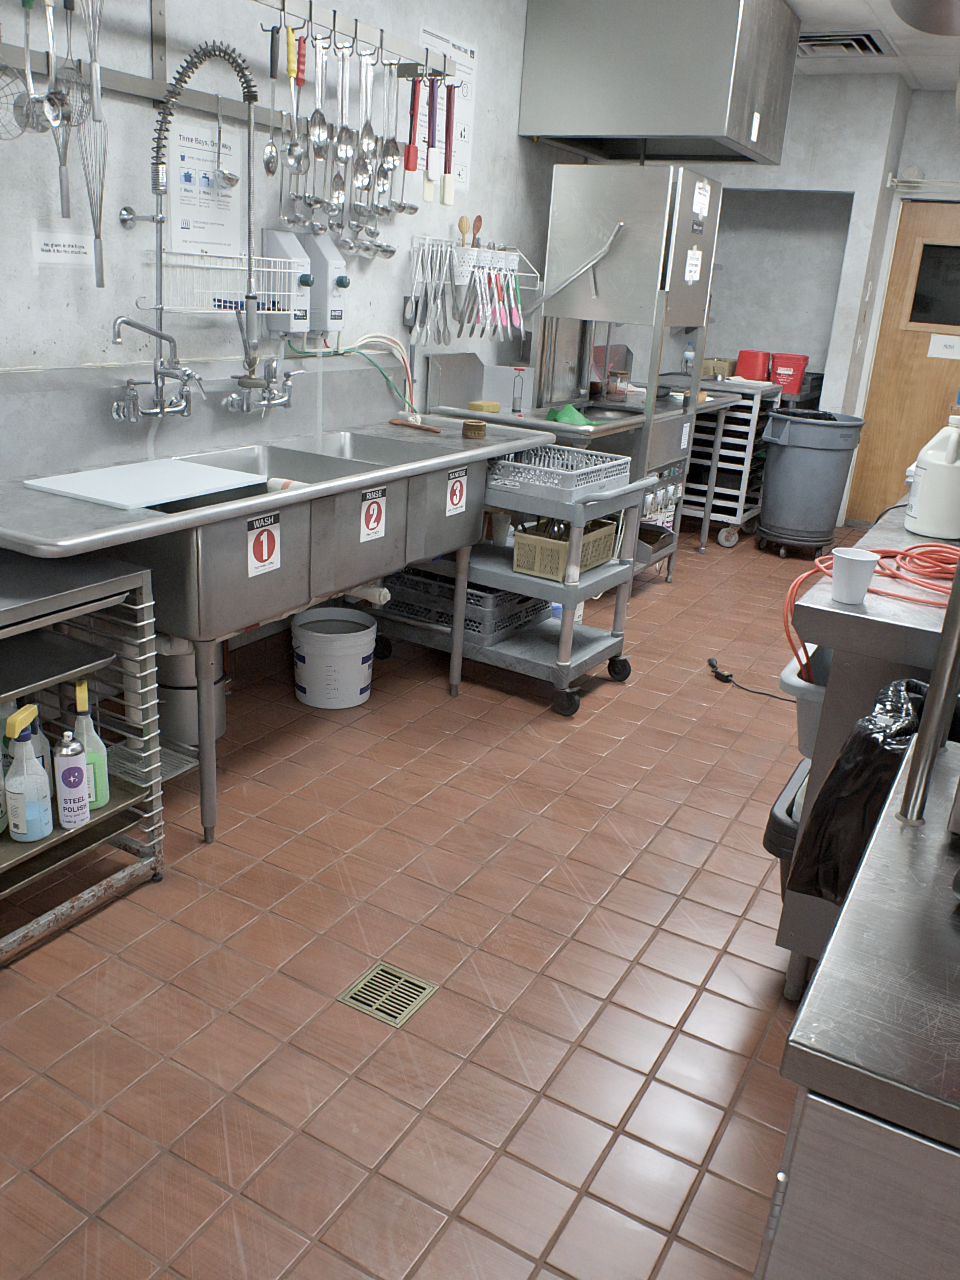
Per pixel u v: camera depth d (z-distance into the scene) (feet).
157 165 9.094
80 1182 5.514
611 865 8.969
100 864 8.446
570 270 15.075
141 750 10.479
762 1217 5.597
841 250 22.323
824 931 6.962
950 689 3.645
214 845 8.845
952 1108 2.480
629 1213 5.580
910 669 6.226
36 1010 6.760
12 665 7.510
